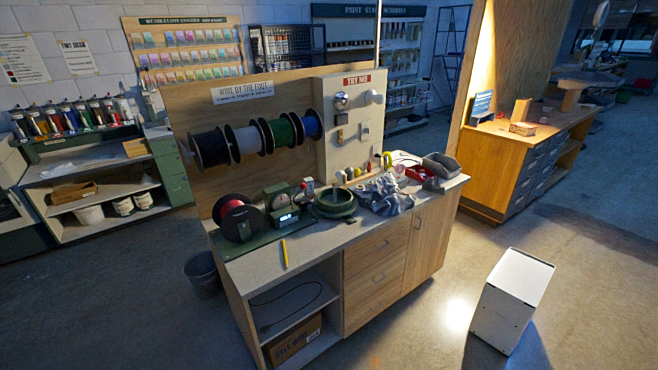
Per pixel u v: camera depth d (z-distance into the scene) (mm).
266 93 1354
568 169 3462
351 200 1390
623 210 2854
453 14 5250
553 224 2699
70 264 2448
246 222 1199
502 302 1529
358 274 1468
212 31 3149
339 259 1356
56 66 2544
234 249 1203
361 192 1487
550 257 2320
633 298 1941
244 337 1631
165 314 1974
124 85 2893
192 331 1854
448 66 5728
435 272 2105
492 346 1694
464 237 2583
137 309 2017
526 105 2525
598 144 4417
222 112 1269
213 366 1651
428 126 5496
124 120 2886
